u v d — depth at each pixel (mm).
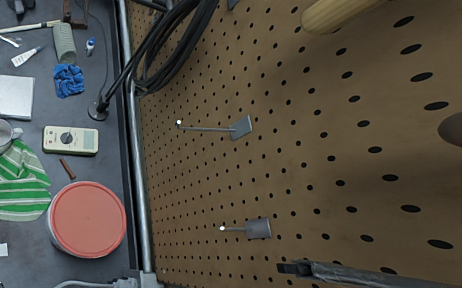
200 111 543
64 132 942
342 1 286
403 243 284
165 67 555
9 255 887
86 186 795
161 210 684
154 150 720
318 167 328
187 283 576
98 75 1031
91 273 876
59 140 936
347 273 272
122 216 775
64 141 925
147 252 746
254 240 412
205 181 527
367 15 310
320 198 326
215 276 494
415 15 291
